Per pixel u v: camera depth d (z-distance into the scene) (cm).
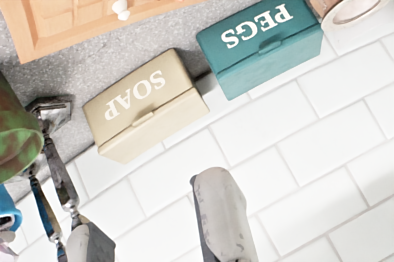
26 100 42.3
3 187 44.2
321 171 69.2
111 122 53.0
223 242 12.0
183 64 55.6
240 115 68.2
